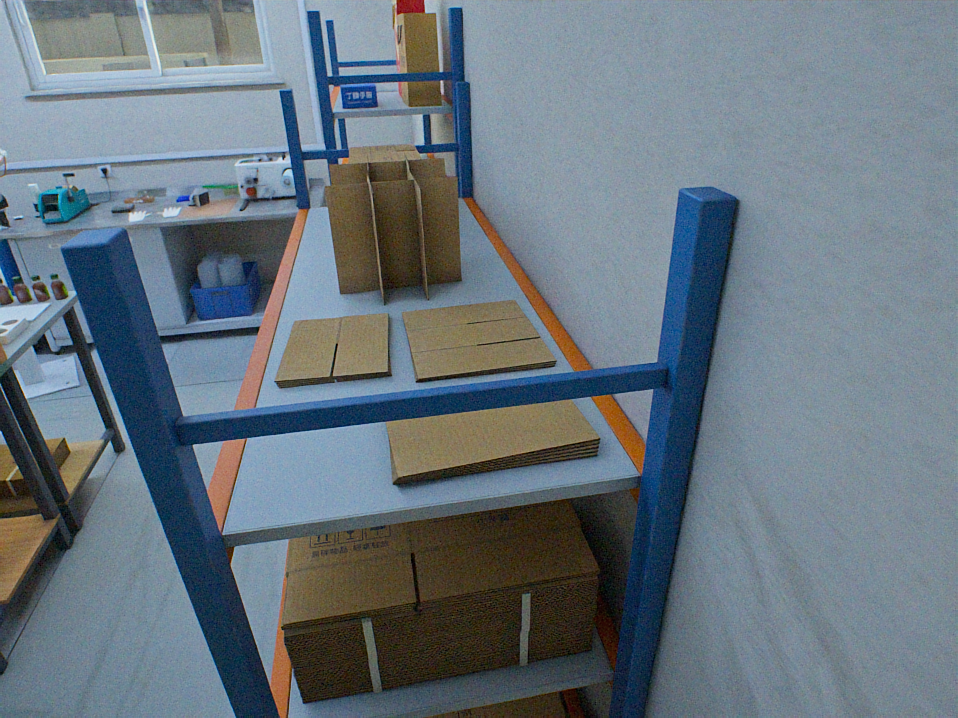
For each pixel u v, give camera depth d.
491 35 1.428
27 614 2.055
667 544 0.719
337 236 1.186
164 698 1.785
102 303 0.466
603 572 1.021
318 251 1.491
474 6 1.591
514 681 0.894
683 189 0.552
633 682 0.843
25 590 2.147
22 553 2.092
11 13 3.491
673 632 0.761
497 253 1.447
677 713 0.774
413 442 0.755
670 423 0.631
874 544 0.412
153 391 0.509
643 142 0.699
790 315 0.476
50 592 2.138
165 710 1.752
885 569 0.404
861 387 0.410
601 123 0.818
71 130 3.794
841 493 0.440
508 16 1.250
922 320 0.356
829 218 0.423
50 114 3.731
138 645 1.945
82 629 2.000
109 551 2.311
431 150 1.869
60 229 3.425
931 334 0.351
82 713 1.744
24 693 1.799
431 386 0.912
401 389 0.906
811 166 0.434
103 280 0.458
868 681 0.430
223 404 3.231
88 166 3.908
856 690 0.443
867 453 0.411
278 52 3.811
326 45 3.843
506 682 0.892
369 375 0.932
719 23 0.525
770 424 0.517
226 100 3.883
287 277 1.338
